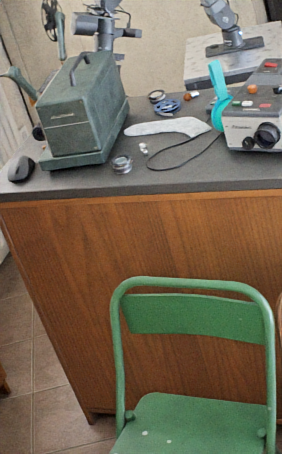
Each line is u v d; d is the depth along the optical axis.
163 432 1.783
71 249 2.023
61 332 2.244
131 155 1.952
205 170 1.794
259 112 1.713
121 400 1.830
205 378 2.173
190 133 1.946
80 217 1.945
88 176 1.920
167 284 1.710
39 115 1.884
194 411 1.813
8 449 2.482
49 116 1.880
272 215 1.759
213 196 1.773
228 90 2.079
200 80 2.244
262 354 2.044
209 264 1.908
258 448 1.668
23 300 3.164
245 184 1.726
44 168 1.976
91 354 2.263
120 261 1.995
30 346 2.905
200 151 1.876
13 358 2.871
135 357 2.209
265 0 3.222
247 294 1.627
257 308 1.639
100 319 2.155
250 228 1.801
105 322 2.156
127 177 1.863
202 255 1.897
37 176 1.994
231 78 2.233
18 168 1.996
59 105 1.855
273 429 1.657
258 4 3.101
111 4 2.120
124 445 1.780
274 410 1.655
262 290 1.906
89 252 2.010
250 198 1.749
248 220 1.789
